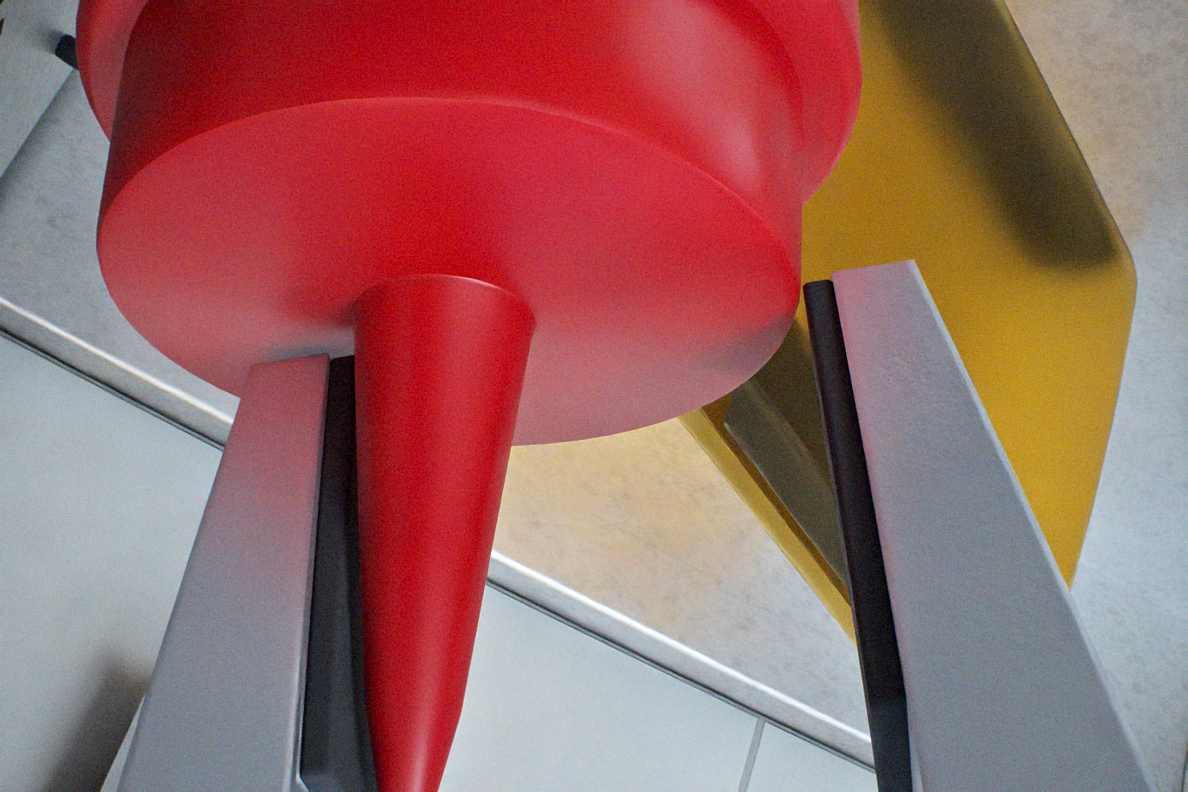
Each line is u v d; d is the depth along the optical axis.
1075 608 0.091
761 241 0.104
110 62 0.114
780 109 0.107
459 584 0.102
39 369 0.485
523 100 0.093
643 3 0.099
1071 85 0.430
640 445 0.541
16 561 0.458
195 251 0.107
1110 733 0.085
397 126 0.094
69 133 0.507
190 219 0.104
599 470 0.531
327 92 0.093
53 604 0.457
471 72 0.093
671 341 0.115
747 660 0.522
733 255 0.105
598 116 0.094
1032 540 0.095
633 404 0.124
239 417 0.113
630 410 0.125
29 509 0.466
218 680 0.099
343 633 0.102
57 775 0.437
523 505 0.514
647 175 0.098
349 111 0.093
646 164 0.097
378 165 0.098
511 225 0.102
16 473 0.469
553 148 0.096
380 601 0.101
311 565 0.104
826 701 0.527
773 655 0.526
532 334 0.113
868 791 0.535
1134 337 0.496
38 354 0.487
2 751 0.434
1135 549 0.579
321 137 0.095
